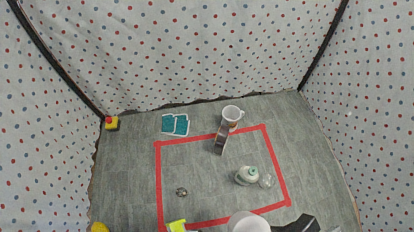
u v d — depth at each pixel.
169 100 0.839
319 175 0.573
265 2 0.436
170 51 0.562
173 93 0.783
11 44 0.232
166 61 0.605
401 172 0.256
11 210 0.173
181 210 0.535
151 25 0.467
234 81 0.755
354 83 0.483
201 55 0.613
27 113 0.320
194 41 0.558
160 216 0.518
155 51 0.565
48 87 0.414
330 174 0.567
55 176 0.395
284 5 0.454
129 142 0.720
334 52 0.550
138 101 0.748
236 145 0.697
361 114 0.463
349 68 0.490
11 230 0.145
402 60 0.241
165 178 0.615
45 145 0.378
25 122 0.301
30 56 0.325
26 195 0.238
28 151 0.295
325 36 0.562
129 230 0.475
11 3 0.183
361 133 0.453
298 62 0.714
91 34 0.418
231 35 0.551
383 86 0.338
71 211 0.410
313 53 0.658
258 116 0.787
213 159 0.662
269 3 0.444
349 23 0.417
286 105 0.823
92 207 0.516
